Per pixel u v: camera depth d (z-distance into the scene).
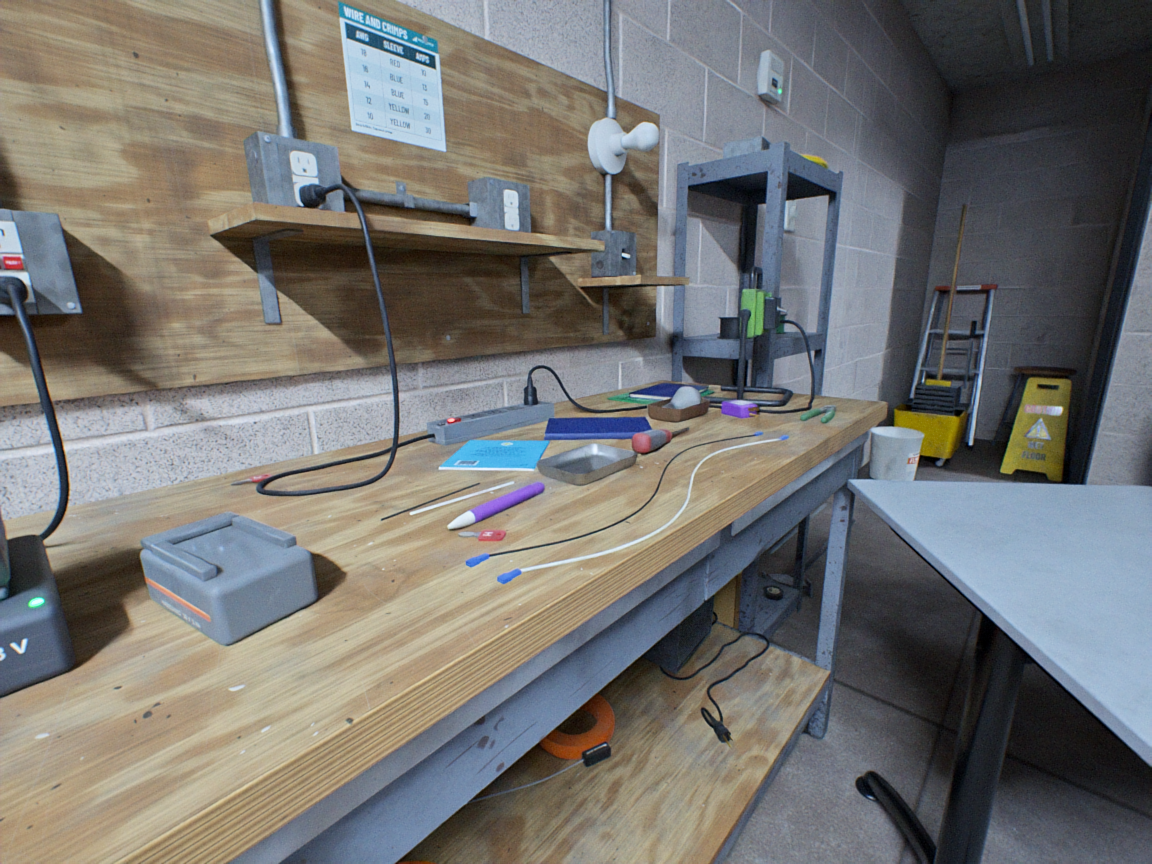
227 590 0.362
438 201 0.917
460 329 1.012
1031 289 3.872
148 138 0.639
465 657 0.358
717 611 1.729
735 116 1.677
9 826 0.243
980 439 4.231
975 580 0.740
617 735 1.136
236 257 0.725
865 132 2.616
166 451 0.715
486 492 0.663
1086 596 0.696
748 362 2.028
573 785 1.021
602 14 1.186
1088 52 3.310
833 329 2.718
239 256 0.727
